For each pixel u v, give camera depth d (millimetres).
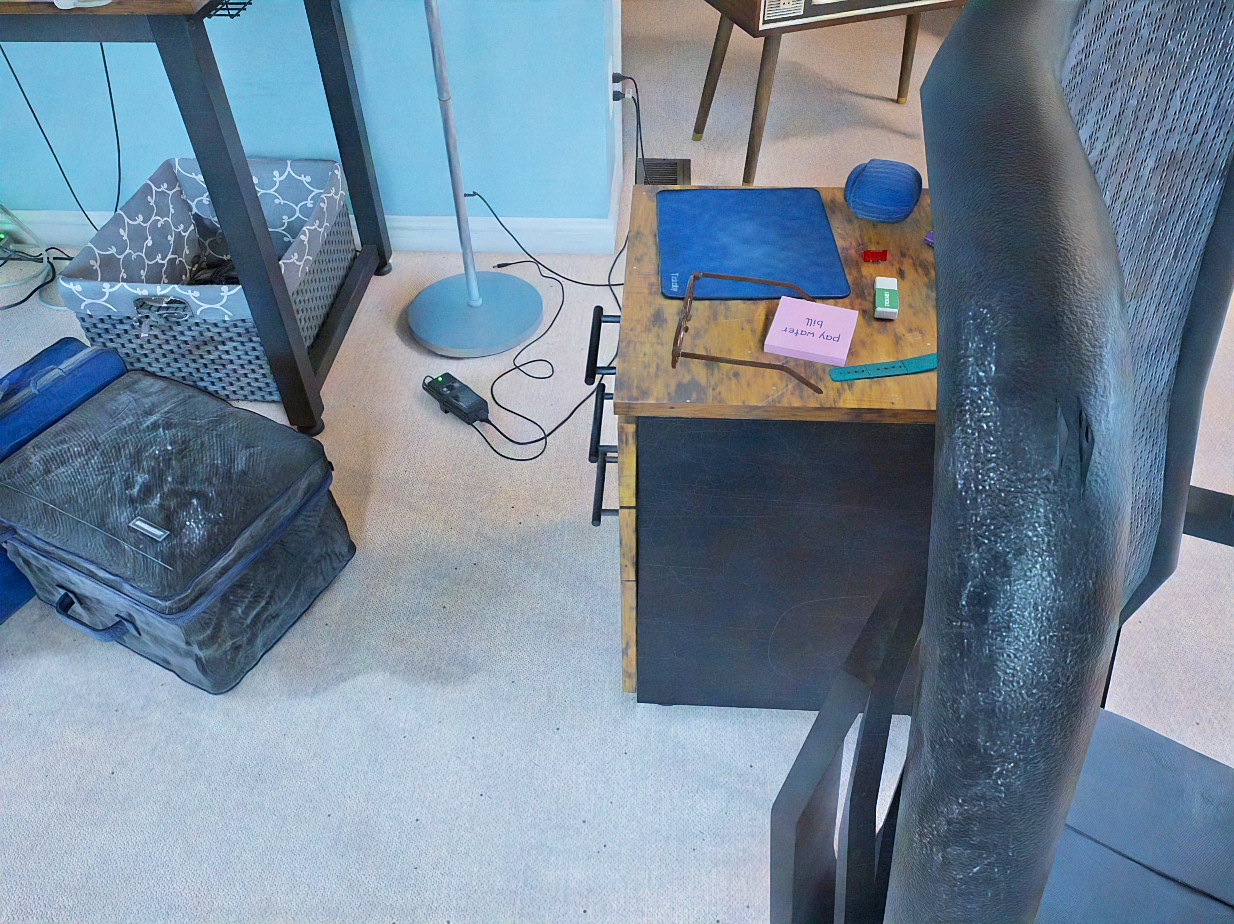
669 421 843
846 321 887
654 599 1030
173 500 1196
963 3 2130
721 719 1236
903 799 152
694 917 1054
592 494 1543
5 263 2107
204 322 1597
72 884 1093
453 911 1063
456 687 1279
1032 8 181
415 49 1809
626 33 3098
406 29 1783
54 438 1289
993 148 140
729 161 2409
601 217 2041
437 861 1105
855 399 820
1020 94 150
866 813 347
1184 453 508
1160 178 376
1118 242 377
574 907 1064
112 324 1616
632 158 2431
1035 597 115
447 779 1181
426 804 1157
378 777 1184
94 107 1934
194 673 1241
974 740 127
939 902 150
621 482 906
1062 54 185
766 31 2007
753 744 1208
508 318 1857
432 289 1944
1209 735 1206
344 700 1267
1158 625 1333
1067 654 117
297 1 1759
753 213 1056
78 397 1364
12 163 2037
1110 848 638
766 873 1088
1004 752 126
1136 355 447
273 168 1875
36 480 1232
